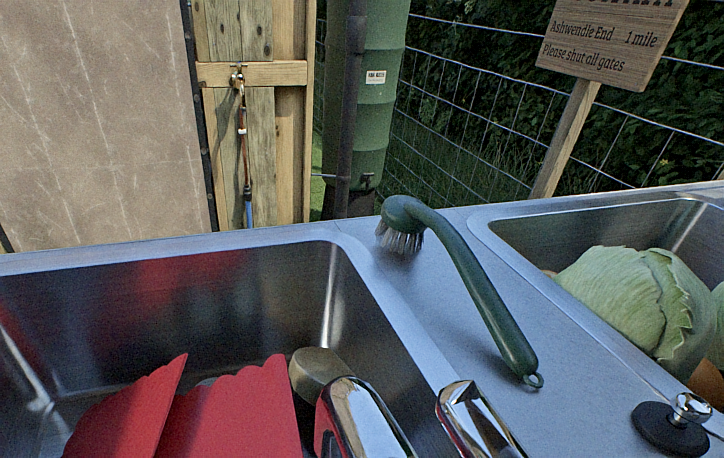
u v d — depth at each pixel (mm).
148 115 1498
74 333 404
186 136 1578
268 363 353
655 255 360
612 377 283
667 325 329
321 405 150
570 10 1164
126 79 1410
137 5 1296
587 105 1206
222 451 297
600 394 271
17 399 380
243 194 1756
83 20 1283
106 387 454
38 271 357
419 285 362
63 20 1271
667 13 936
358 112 1872
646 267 341
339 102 1872
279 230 432
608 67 1084
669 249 568
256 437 295
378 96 1839
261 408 315
